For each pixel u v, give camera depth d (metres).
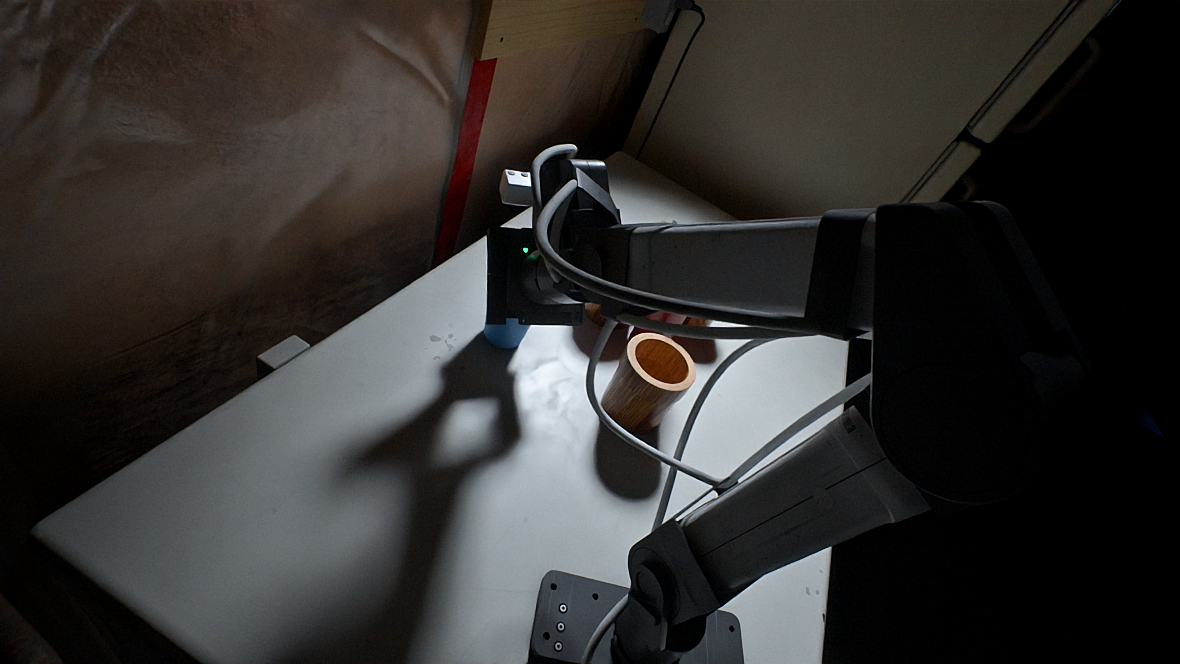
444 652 0.420
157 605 0.376
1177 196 5.119
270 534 0.433
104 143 0.385
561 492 0.557
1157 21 2.817
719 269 0.323
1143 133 4.912
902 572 1.798
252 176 0.510
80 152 0.373
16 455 0.472
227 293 0.559
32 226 0.372
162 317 0.503
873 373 0.237
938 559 1.903
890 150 1.142
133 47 0.369
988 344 0.201
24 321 0.400
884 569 1.778
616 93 1.353
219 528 0.423
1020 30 0.967
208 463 0.453
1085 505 2.495
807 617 0.561
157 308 0.493
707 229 0.329
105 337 0.461
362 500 0.478
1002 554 2.048
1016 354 0.201
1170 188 5.111
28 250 0.379
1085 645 1.872
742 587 0.382
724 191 1.329
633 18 1.100
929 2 0.998
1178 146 4.865
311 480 0.474
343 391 0.547
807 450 0.293
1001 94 1.029
